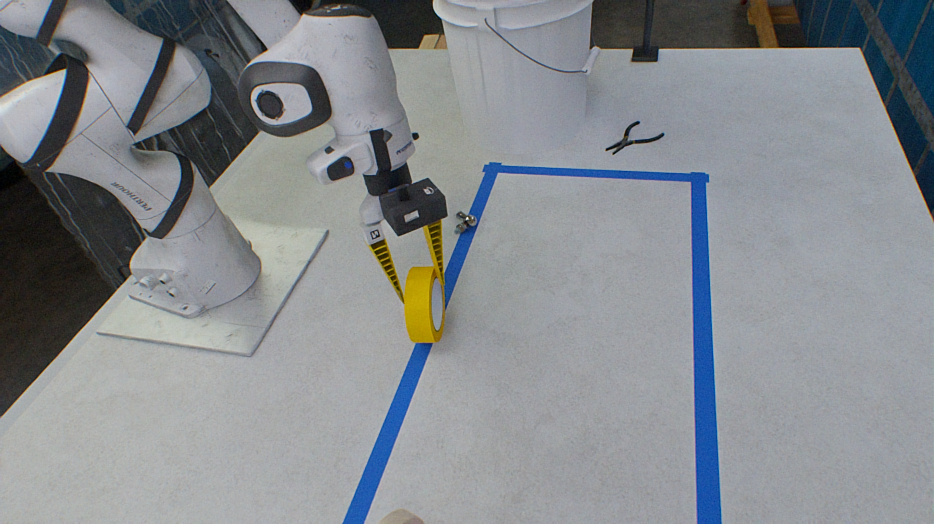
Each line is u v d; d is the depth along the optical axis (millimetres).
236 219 1136
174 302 963
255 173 1244
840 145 1091
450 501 695
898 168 1028
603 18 3457
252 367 872
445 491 704
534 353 833
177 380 871
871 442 691
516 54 1028
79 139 726
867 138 1097
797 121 1160
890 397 728
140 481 760
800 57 1333
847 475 667
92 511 738
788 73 1290
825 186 1016
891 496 647
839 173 1036
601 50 1467
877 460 676
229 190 1209
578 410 761
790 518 641
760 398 746
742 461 691
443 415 778
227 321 933
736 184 1046
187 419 820
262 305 949
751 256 919
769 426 718
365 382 830
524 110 1111
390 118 668
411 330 806
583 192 1078
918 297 830
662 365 796
